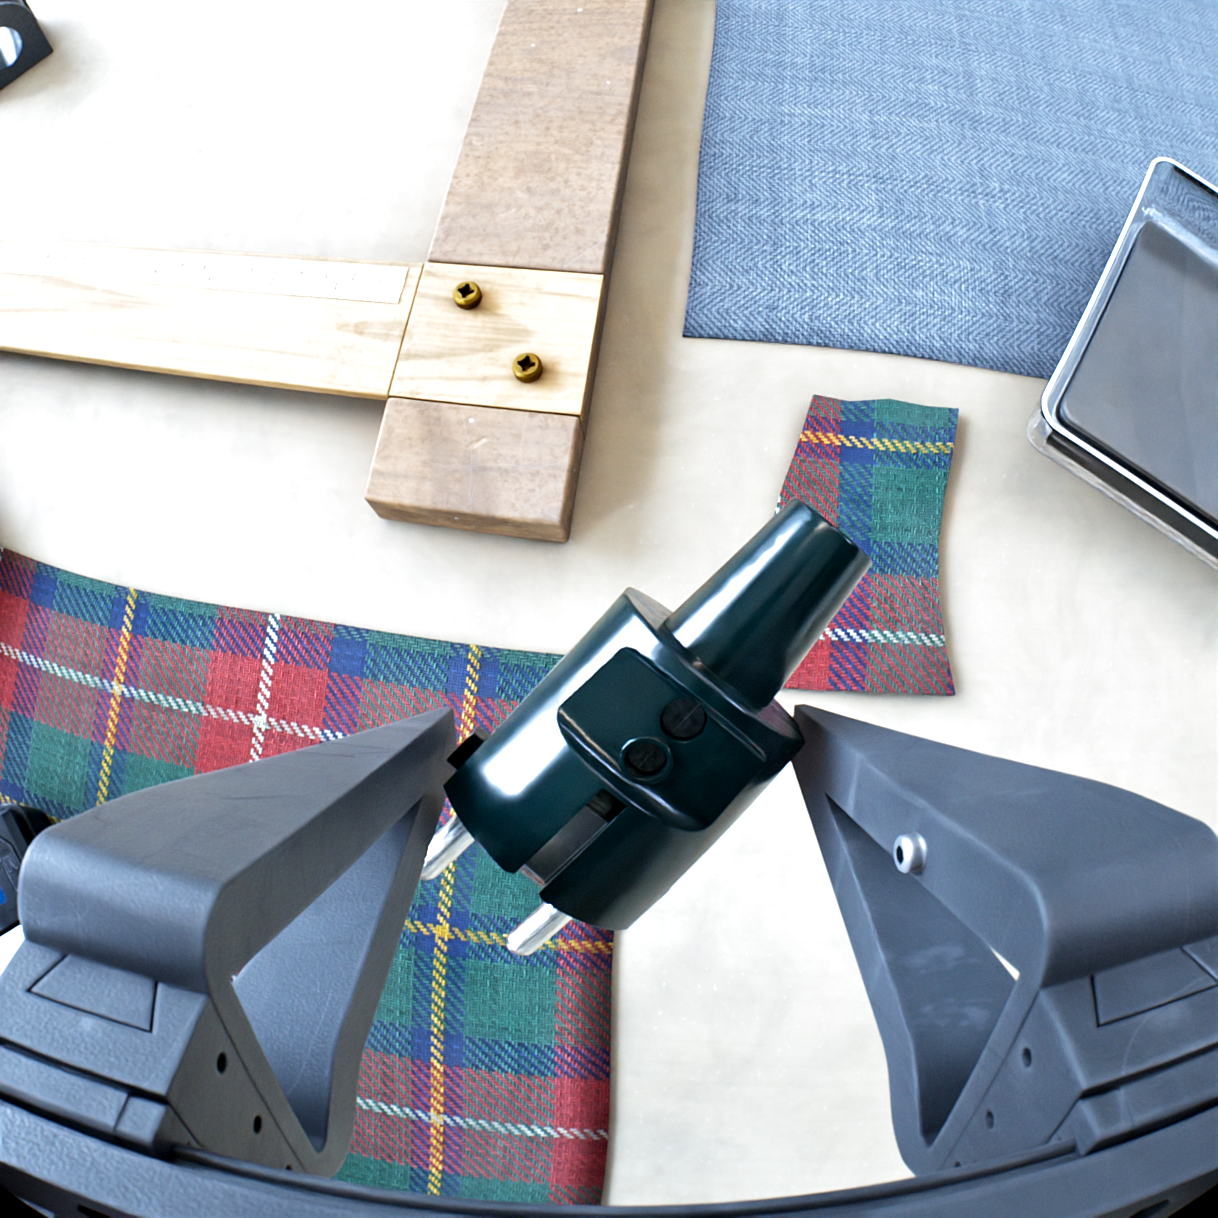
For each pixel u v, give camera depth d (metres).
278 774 0.092
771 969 0.210
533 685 0.256
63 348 0.305
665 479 0.289
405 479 0.272
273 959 0.087
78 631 0.263
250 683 0.256
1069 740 0.238
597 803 0.110
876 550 0.271
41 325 0.312
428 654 0.261
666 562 0.275
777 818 0.234
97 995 0.052
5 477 0.294
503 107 0.347
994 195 0.339
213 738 0.247
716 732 0.109
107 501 0.289
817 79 0.372
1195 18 0.398
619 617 0.118
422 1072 0.194
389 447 0.278
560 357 0.291
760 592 0.118
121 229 0.350
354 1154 0.177
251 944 0.064
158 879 0.060
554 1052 0.198
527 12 0.375
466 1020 0.203
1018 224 0.332
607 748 0.110
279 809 0.081
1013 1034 0.056
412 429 0.280
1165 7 0.402
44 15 0.435
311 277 0.313
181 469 0.295
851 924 0.099
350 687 0.256
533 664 0.259
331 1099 0.072
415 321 0.301
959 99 0.366
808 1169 0.174
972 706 0.246
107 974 0.055
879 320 0.313
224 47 0.403
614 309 0.321
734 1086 0.191
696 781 0.109
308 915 0.094
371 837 0.095
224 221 0.349
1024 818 0.073
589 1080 0.193
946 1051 0.074
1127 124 0.359
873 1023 0.198
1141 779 0.228
